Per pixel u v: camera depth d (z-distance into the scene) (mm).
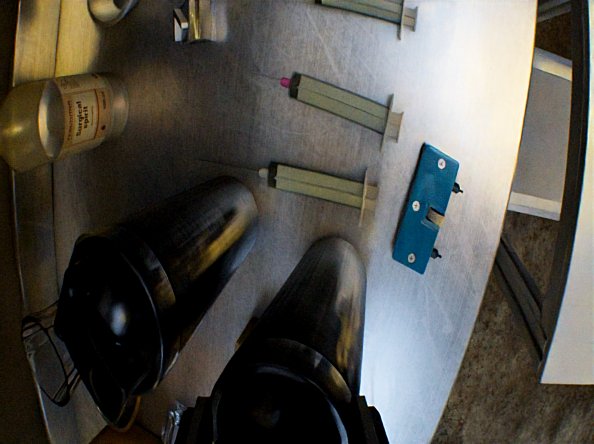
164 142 399
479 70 285
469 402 1291
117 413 188
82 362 192
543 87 759
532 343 392
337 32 318
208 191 321
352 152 341
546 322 360
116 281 200
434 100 306
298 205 369
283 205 374
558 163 789
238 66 354
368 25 308
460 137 306
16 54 351
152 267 211
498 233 312
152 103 393
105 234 209
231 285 415
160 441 518
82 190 457
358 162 342
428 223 320
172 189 410
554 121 768
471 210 317
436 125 311
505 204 304
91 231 468
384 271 358
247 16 339
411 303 357
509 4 258
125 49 387
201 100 374
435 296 347
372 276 363
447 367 359
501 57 274
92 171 443
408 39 300
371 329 376
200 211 286
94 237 207
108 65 399
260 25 338
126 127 411
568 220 322
